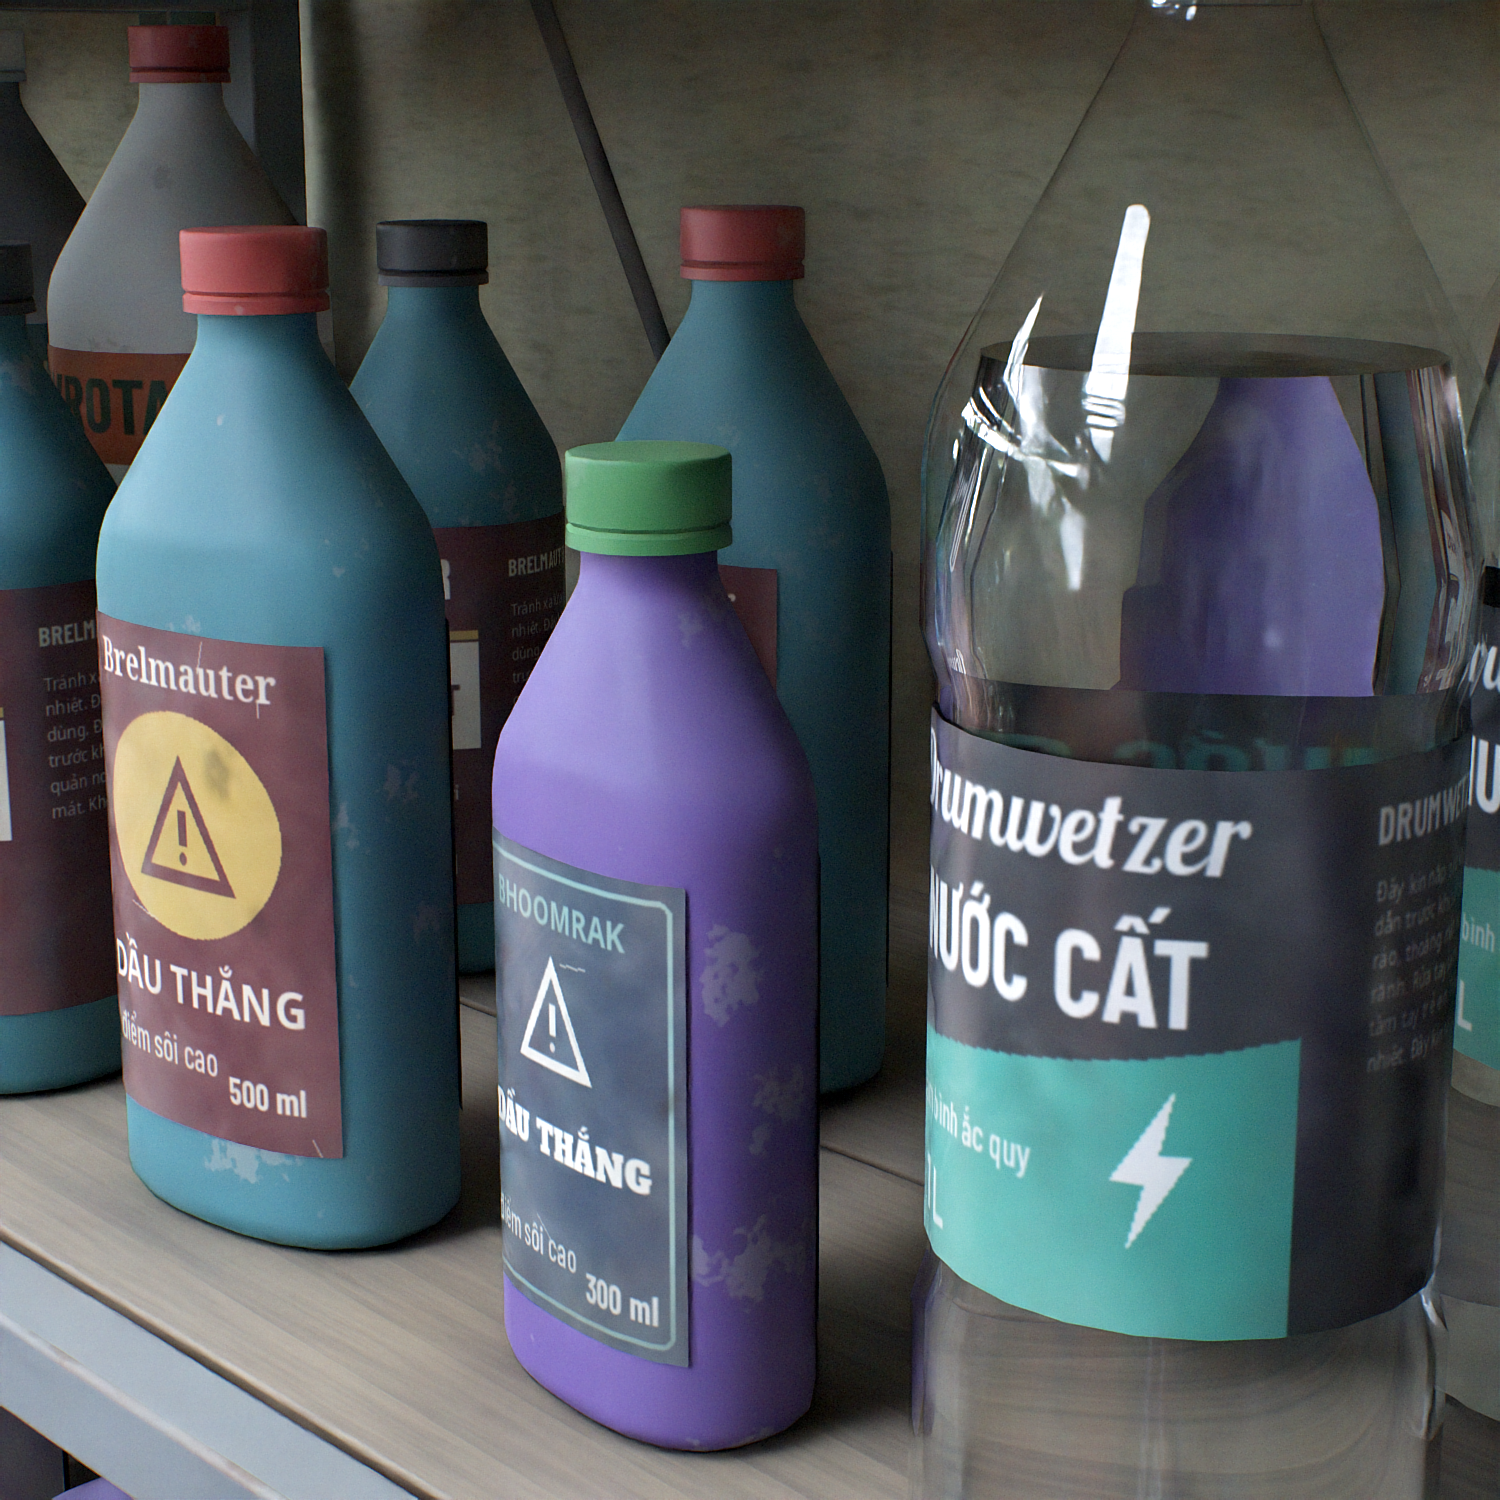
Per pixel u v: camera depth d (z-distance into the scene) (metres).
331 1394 0.587
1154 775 0.415
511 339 1.138
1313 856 0.417
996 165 0.931
